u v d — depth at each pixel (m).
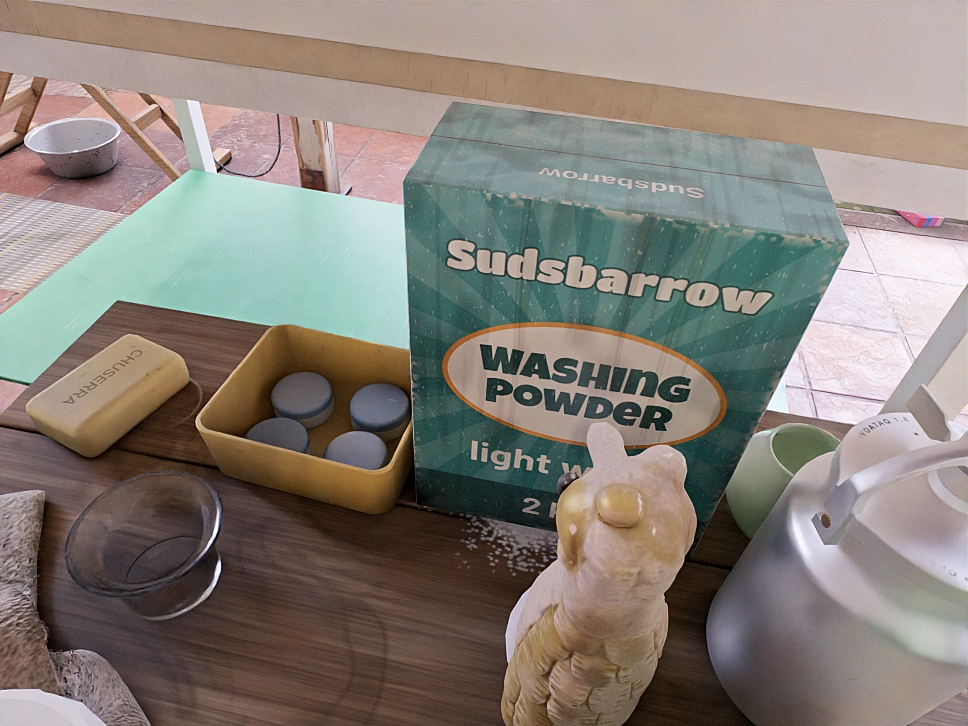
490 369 0.312
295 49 0.579
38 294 1.354
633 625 0.194
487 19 0.518
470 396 0.328
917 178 0.532
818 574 0.247
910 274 1.993
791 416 0.476
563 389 0.312
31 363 1.205
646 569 0.172
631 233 0.249
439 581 0.368
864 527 0.227
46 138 2.222
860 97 0.489
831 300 1.874
